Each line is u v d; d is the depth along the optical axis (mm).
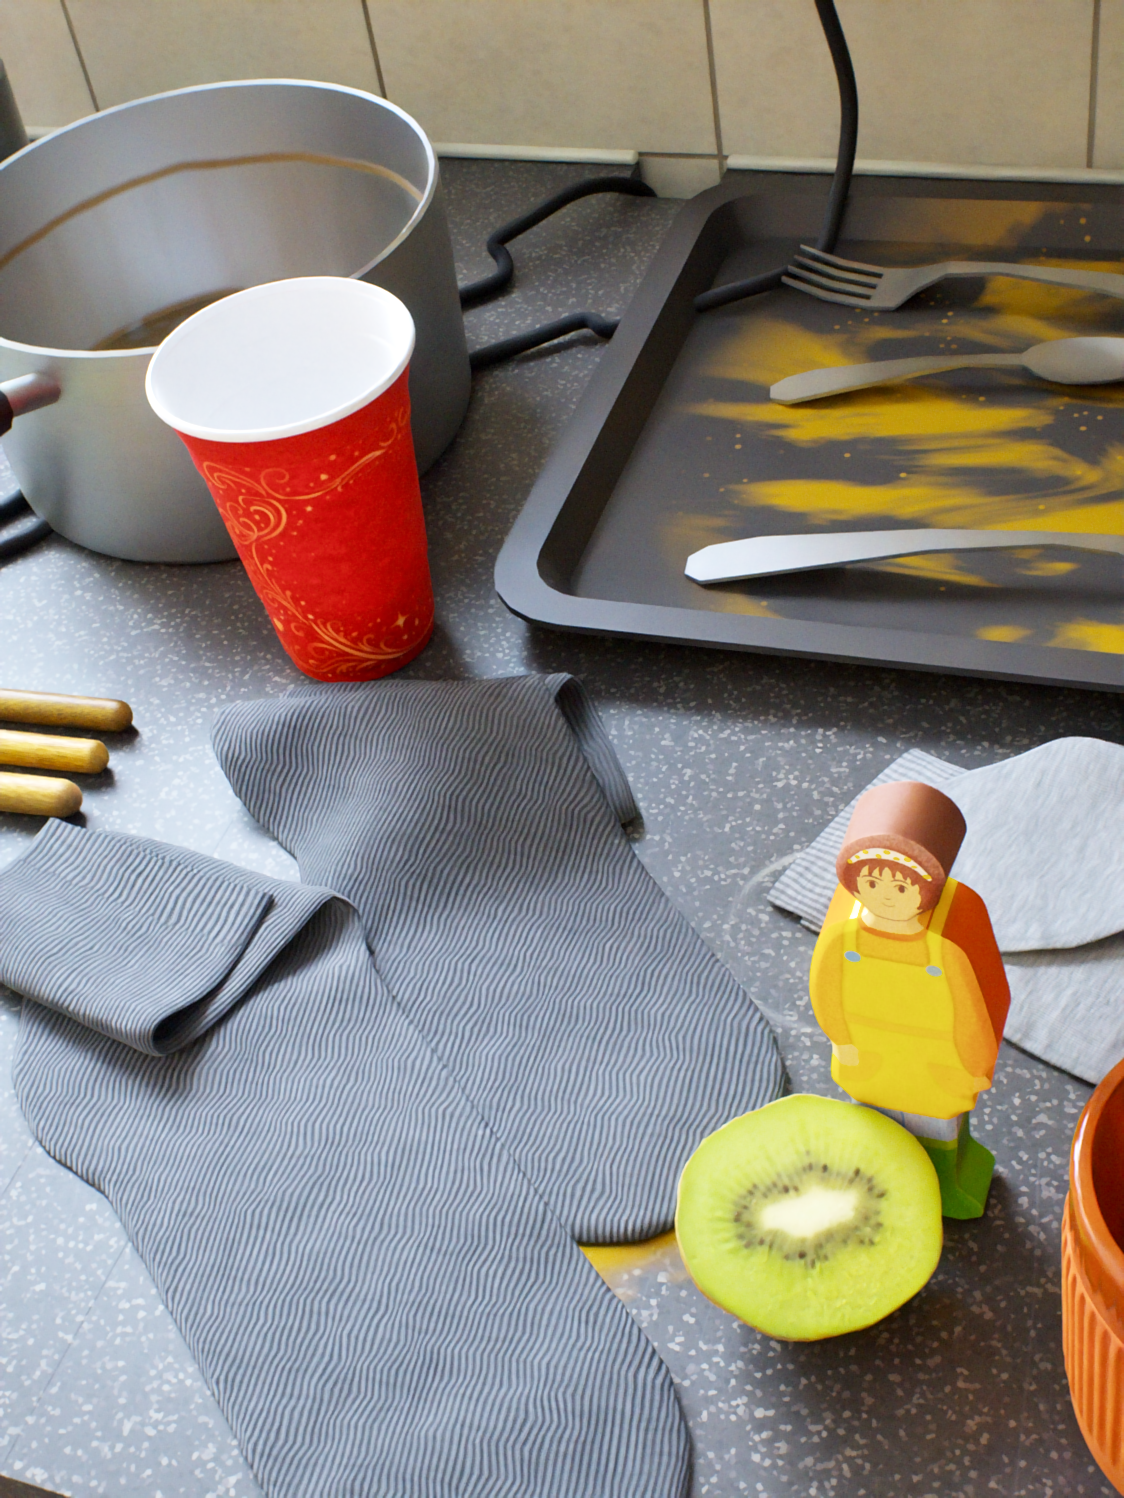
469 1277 476
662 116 838
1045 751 557
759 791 581
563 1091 511
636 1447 441
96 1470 460
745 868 561
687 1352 459
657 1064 512
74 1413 471
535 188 851
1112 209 738
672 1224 480
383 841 568
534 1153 498
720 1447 441
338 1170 504
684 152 846
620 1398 448
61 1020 554
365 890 563
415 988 542
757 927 545
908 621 617
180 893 571
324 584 605
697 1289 470
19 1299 496
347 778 589
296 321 615
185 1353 478
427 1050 523
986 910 415
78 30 910
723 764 591
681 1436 441
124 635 677
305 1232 493
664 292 741
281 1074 530
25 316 759
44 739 628
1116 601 609
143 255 790
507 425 730
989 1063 426
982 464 666
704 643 602
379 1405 457
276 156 771
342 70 876
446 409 713
